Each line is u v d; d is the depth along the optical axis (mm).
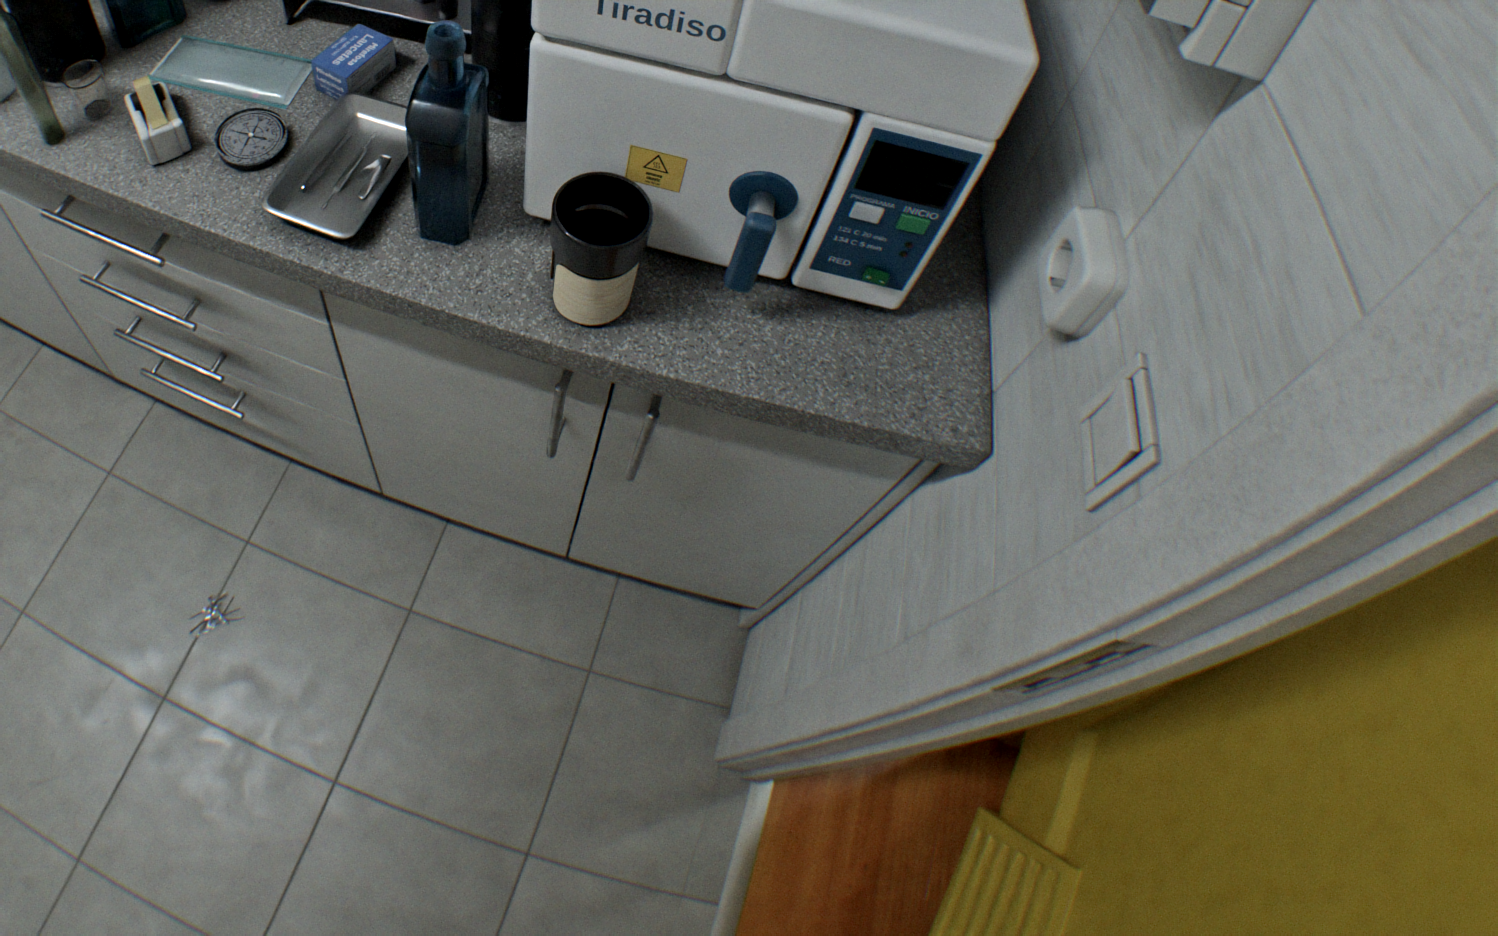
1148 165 497
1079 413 491
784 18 561
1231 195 386
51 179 874
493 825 1022
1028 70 513
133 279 1076
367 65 936
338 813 1026
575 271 670
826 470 797
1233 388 336
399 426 1076
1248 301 345
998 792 987
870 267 686
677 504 964
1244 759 496
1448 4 229
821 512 866
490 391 909
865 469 772
